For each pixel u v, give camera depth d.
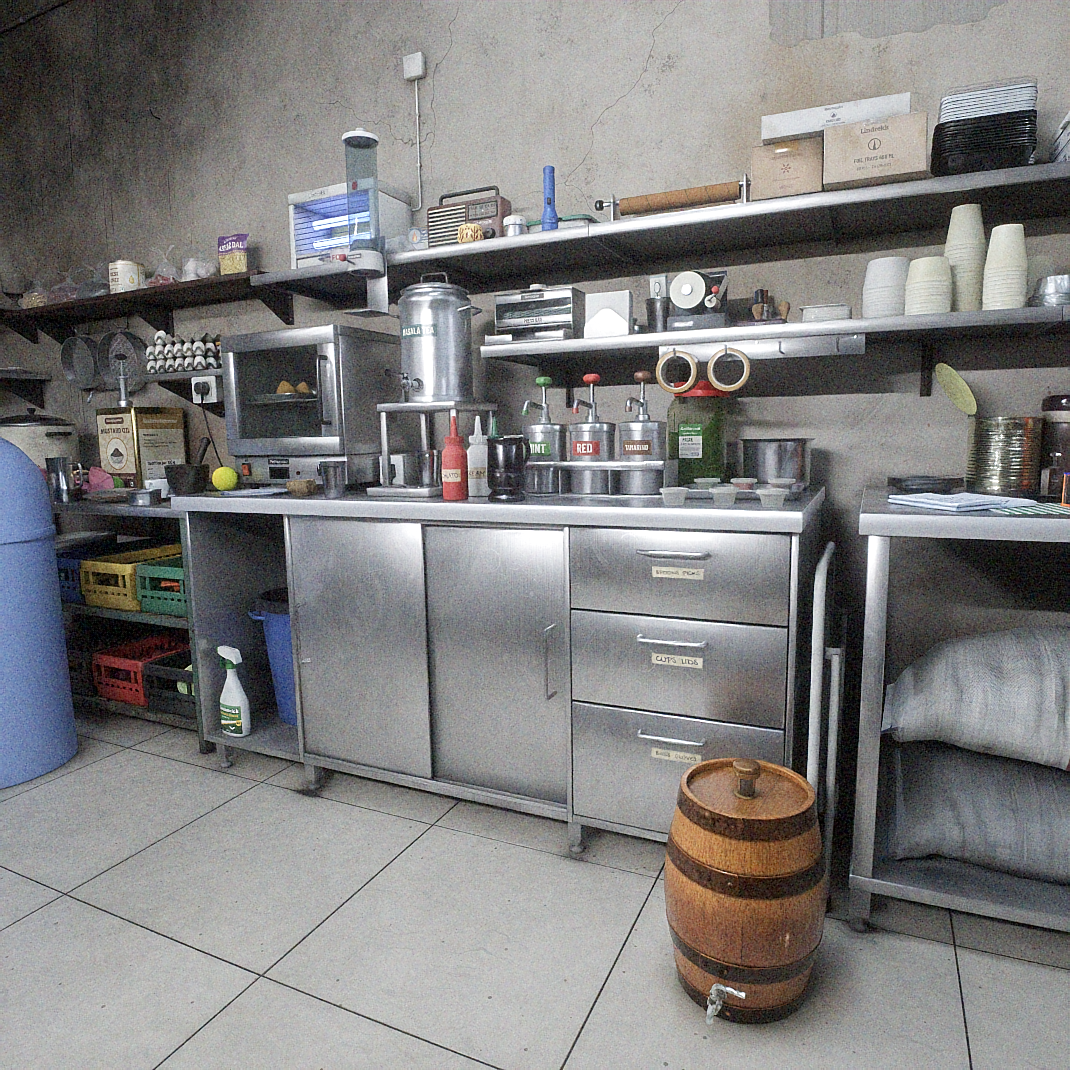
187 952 1.423
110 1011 1.269
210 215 2.825
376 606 1.886
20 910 1.551
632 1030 1.219
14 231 3.350
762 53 1.937
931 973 1.324
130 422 2.784
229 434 2.226
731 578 1.484
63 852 1.778
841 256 1.924
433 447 2.532
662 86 2.057
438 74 2.342
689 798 1.247
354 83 2.478
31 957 1.405
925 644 1.960
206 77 2.748
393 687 1.897
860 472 1.974
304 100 2.573
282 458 2.181
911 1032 1.192
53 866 1.718
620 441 1.763
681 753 1.577
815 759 1.457
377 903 1.575
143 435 2.815
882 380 1.922
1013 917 1.315
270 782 2.146
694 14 1.995
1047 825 1.347
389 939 1.459
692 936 1.229
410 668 1.866
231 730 2.194
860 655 2.034
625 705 1.618
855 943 1.413
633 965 1.373
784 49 1.913
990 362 1.813
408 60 2.348
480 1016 1.256
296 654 2.018
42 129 3.182
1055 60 1.672
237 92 2.694
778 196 1.629
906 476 1.833
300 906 1.567
